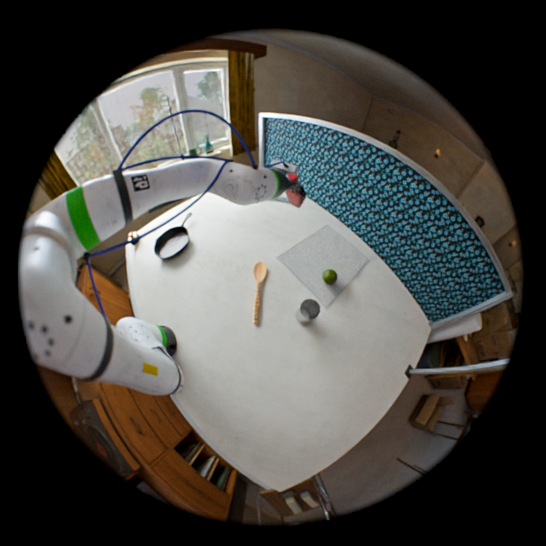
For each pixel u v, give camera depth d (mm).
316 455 297
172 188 234
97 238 132
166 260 699
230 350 526
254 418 399
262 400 439
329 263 720
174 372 277
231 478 380
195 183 272
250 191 282
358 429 347
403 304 630
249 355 522
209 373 476
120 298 1015
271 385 470
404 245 575
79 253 107
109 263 1271
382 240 688
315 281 671
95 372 65
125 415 311
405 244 567
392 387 429
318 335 565
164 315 566
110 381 91
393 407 810
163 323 549
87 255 126
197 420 367
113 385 395
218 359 506
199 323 566
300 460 287
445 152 881
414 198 397
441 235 358
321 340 555
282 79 715
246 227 811
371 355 517
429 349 865
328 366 505
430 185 293
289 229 815
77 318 57
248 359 514
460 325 352
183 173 234
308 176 840
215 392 441
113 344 107
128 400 419
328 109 1399
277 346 542
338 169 639
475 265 227
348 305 626
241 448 319
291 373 494
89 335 69
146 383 168
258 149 1669
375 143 362
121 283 1340
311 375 490
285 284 663
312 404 430
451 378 543
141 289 613
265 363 510
